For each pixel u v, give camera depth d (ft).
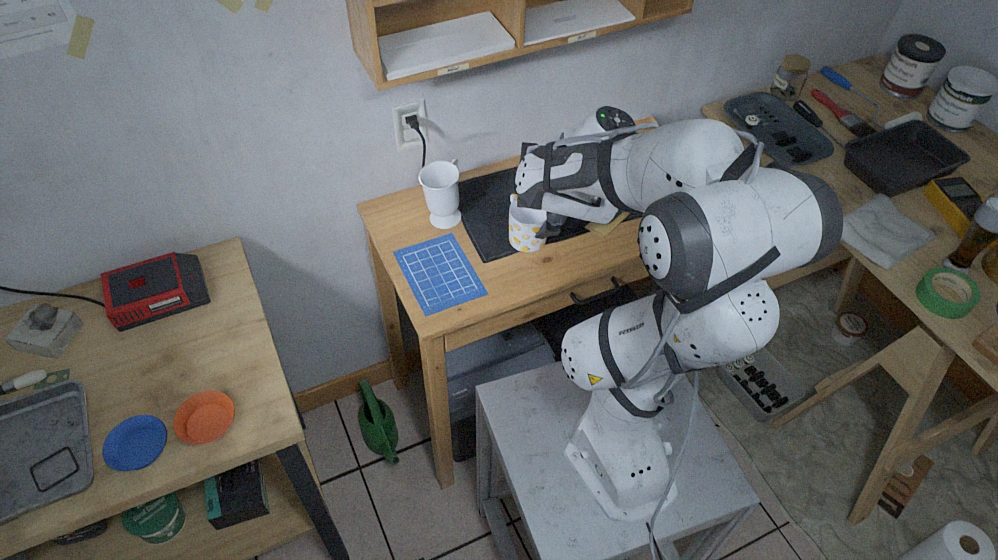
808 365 7.043
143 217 4.298
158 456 3.605
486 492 5.501
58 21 3.297
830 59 6.309
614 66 5.162
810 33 5.908
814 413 6.688
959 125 5.582
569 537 3.815
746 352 2.455
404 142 4.774
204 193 4.371
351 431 6.460
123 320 4.073
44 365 3.995
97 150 3.852
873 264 4.699
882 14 6.165
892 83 5.907
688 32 5.248
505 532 5.437
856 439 6.504
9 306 4.261
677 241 2.188
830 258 6.655
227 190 4.432
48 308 4.110
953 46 5.873
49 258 4.209
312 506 4.628
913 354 4.728
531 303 4.527
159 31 3.542
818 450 6.438
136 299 4.065
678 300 2.433
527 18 4.259
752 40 5.640
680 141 2.445
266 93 4.063
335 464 6.247
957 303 4.345
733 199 2.232
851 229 4.834
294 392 6.350
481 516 5.884
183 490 5.325
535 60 4.785
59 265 4.276
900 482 6.224
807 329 7.335
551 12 4.312
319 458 6.280
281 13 3.758
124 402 3.854
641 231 2.333
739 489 4.014
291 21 3.815
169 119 3.910
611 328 3.085
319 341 5.972
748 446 6.448
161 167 4.105
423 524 5.917
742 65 5.814
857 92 5.897
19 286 4.256
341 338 6.079
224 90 3.932
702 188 2.310
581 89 5.183
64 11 3.278
